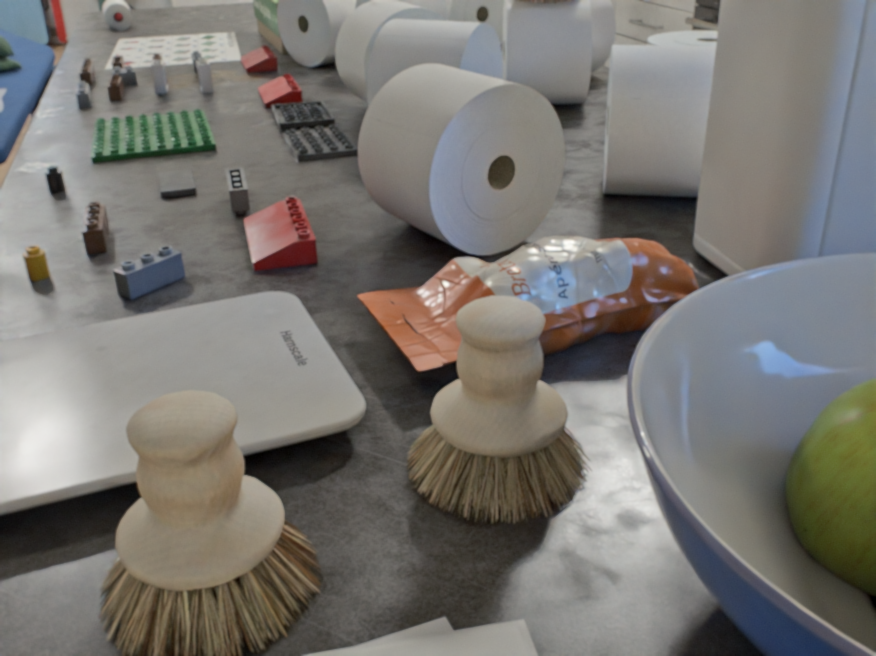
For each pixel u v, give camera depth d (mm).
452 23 871
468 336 381
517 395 390
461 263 545
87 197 807
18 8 6648
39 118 1086
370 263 655
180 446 305
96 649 329
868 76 504
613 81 707
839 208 541
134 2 3563
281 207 714
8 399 457
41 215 766
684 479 328
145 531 329
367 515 396
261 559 332
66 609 348
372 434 454
